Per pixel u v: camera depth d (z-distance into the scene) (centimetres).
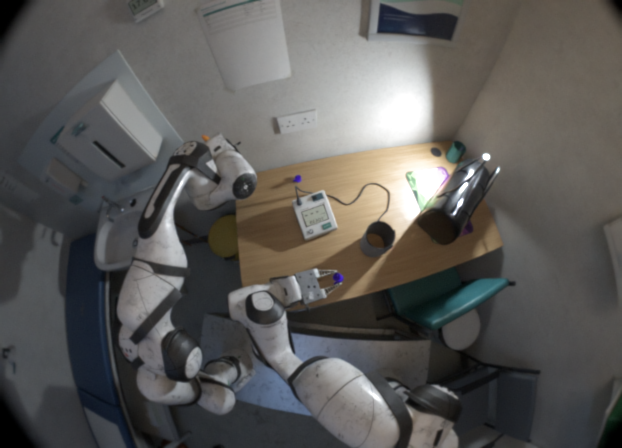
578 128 29.0
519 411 41.3
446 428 17.9
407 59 55.8
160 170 77.6
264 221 86.8
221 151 51.9
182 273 34.1
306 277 59.3
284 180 94.0
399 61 56.6
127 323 22.9
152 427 79.4
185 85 48.9
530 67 38.4
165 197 32.6
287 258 80.4
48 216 64.7
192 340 31.8
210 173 43.1
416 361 74.8
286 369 38.1
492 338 85.4
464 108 79.9
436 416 19.4
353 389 23.2
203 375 48.0
